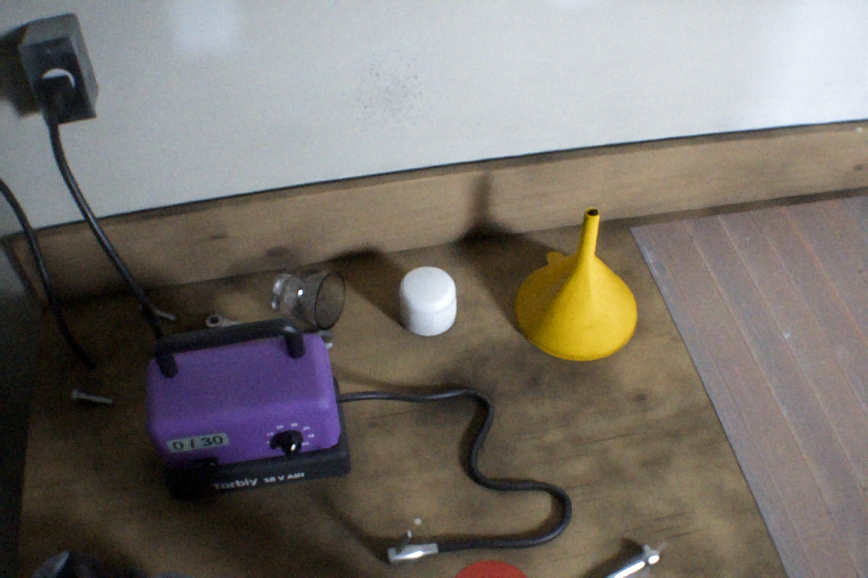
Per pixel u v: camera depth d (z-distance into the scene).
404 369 1.001
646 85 1.032
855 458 0.911
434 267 1.029
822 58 1.048
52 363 1.003
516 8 0.914
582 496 0.890
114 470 0.906
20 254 0.987
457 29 0.921
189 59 0.876
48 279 0.936
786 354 1.011
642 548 0.837
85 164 0.946
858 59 1.060
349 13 0.878
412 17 0.898
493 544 0.844
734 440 0.932
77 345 0.977
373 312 1.058
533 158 1.067
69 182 0.772
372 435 0.941
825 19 0.999
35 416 0.951
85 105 0.829
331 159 1.024
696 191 1.154
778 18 0.986
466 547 0.843
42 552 0.836
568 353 1.004
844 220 1.170
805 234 1.150
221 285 1.088
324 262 1.114
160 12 0.826
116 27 0.826
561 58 0.978
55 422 0.946
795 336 1.030
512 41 0.947
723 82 1.051
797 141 1.117
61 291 1.049
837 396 0.969
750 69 1.042
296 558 0.843
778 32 1.003
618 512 0.877
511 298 1.073
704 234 1.148
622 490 0.894
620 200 1.138
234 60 0.890
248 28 0.865
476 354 1.015
